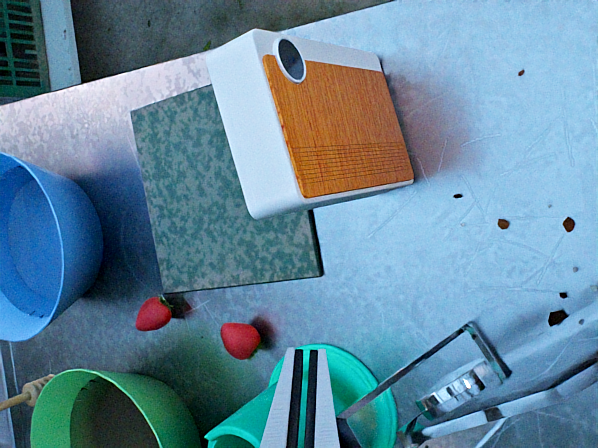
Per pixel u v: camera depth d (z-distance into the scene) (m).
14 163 0.529
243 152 0.299
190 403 0.509
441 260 0.390
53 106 0.553
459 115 0.375
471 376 0.304
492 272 0.375
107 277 0.541
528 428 0.374
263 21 1.482
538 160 0.355
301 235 0.434
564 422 0.363
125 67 1.717
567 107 0.345
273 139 0.290
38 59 1.543
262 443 0.128
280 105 0.291
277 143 0.289
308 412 0.138
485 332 0.381
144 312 0.490
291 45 0.311
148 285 0.518
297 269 0.439
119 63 1.726
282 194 0.290
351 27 0.403
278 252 0.445
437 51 0.377
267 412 0.373
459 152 0.377
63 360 0.583
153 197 0.499
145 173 0.501
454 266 0.386
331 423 0.134
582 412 0.358
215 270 0.476
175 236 0.492
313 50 0.332
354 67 0.361
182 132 0.477
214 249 0.474
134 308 0.529
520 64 0.354
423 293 0.398
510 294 0.371
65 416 0.533
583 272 0.350
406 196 0.397
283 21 1.455
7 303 0.560
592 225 0.345
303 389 0.400
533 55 0.350
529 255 0.363
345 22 0.405
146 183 0.501
